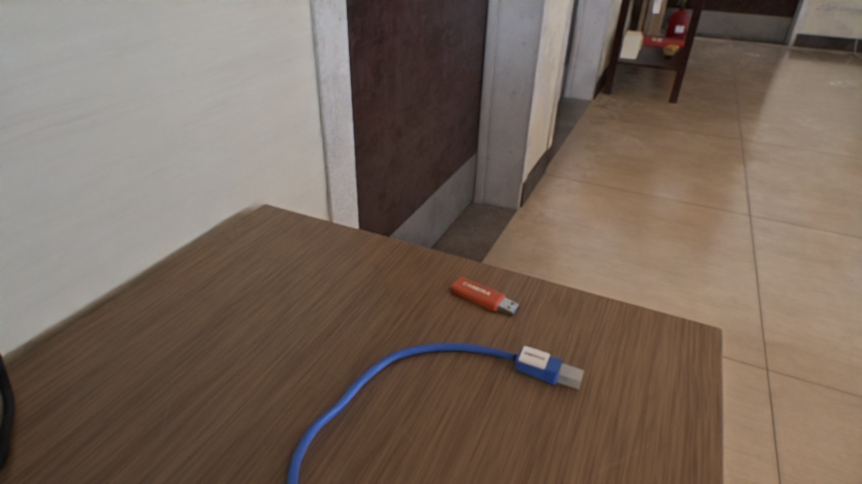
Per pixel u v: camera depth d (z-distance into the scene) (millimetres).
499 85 1622
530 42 1521
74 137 376
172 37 429
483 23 1516
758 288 1452
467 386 349
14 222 354
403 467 298
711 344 388
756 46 4212
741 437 1034
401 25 1086
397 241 501
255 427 318
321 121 641
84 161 387
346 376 355
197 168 485
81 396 336
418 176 1356
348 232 513
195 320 400
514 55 1559
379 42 1023
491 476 294
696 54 3923
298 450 299
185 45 442
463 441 313
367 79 1016
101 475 290
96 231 409
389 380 352
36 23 337
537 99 1677
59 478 288
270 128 563
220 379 350
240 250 482
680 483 293
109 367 357
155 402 333
